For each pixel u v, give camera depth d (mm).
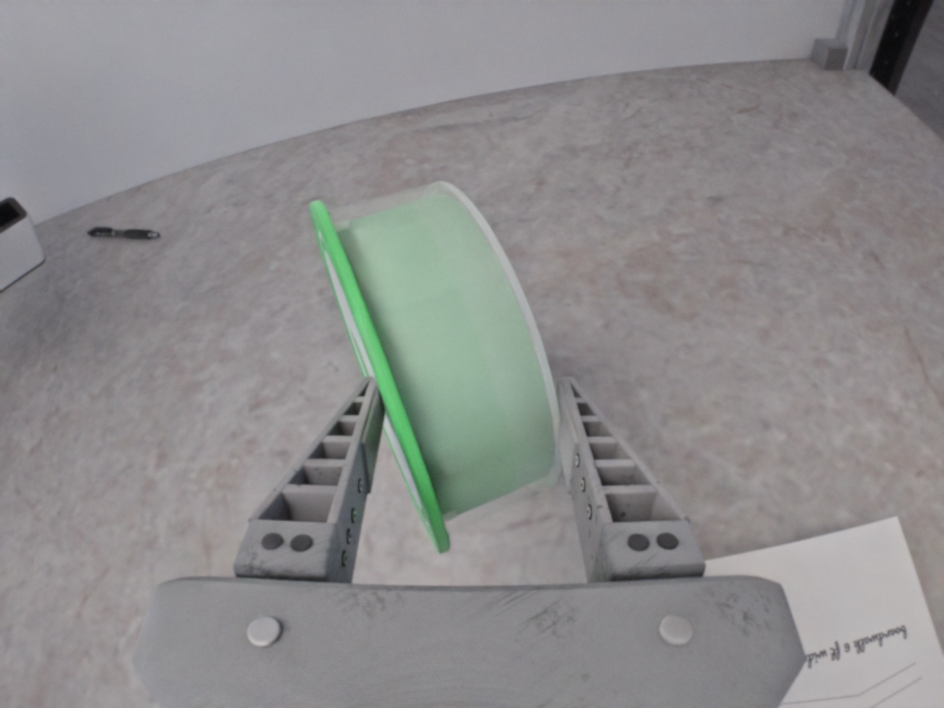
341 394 457
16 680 336
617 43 659
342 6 563
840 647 297
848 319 444
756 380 422
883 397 399
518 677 79
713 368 433
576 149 607
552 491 392
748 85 662
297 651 81
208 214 620
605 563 110
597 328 467
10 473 446
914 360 413
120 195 679
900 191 529
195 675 75
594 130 625
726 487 378
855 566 324
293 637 83
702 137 602
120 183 674
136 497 421
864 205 520
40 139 585
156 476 431
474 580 363
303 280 536
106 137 614
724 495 375
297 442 436
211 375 484
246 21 550
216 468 430
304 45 591
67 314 559
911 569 315
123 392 485
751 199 537
